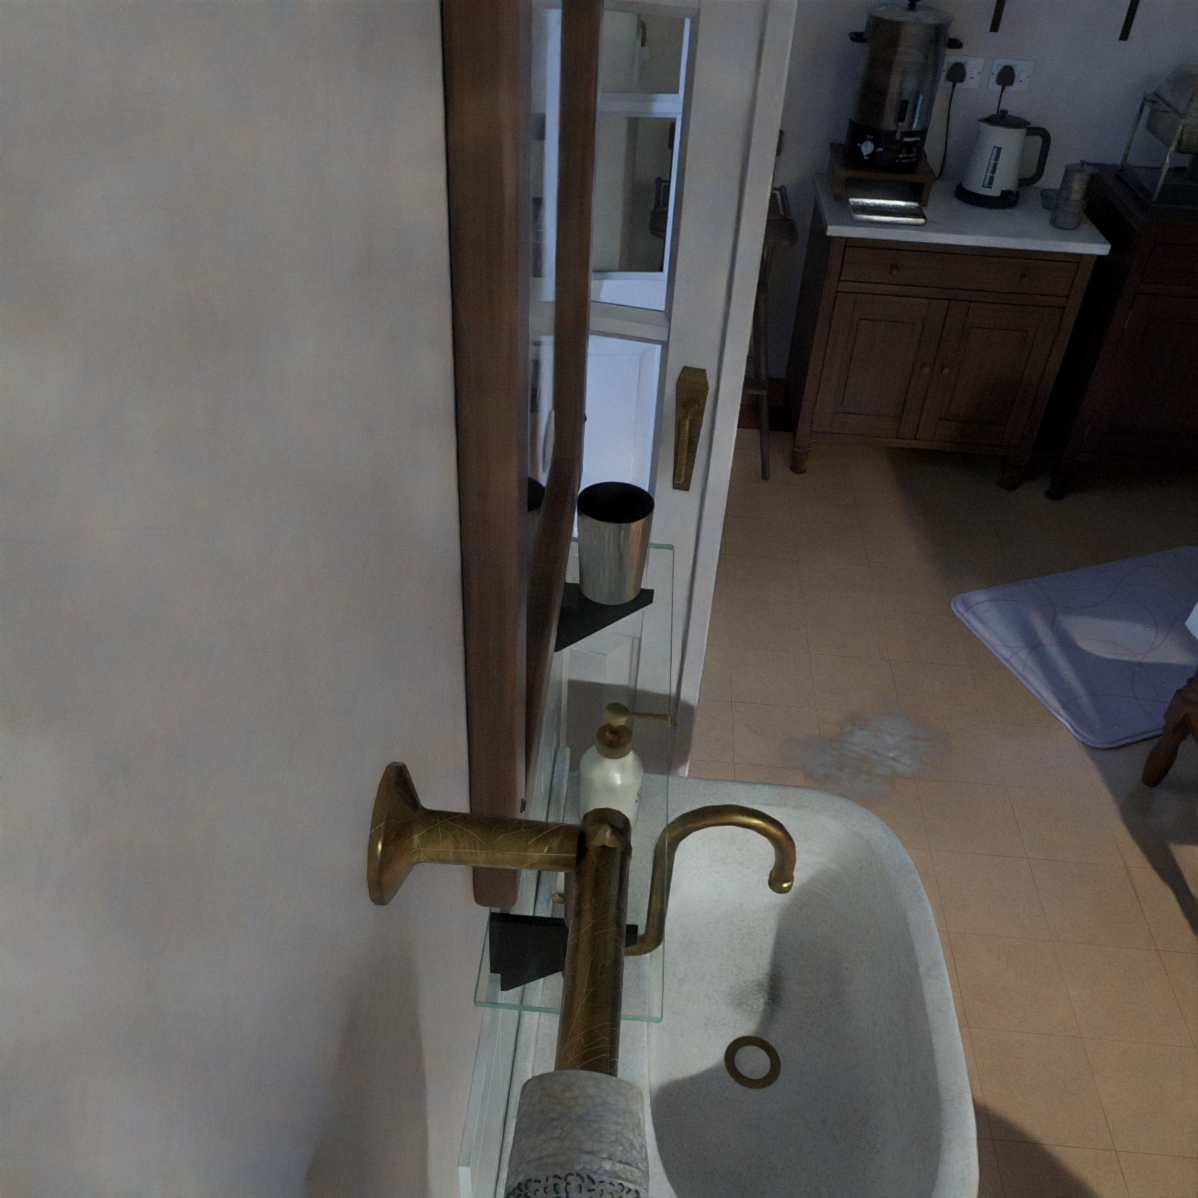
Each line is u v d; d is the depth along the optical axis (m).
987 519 3.320
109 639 0.162
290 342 0.234
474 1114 0.703
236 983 0.232
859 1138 1.125
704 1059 1.190
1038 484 3.496
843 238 2.999
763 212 1.231
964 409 3.289
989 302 3.083
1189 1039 1.983
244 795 0.227
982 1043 1.958
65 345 0.143
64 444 0.145
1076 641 2.849
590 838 0.364
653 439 1.468
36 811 0.145
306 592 0.260
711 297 1.316
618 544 0.962
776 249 3.506
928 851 2.298
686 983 1.259
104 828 0.165
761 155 1.195
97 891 0.165
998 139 3.048
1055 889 2.235
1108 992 2.052
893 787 2.436
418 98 0.336
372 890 0.355
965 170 3.171
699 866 1.330
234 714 0.218
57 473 0.144
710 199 1.247
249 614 0.222
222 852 0.217
